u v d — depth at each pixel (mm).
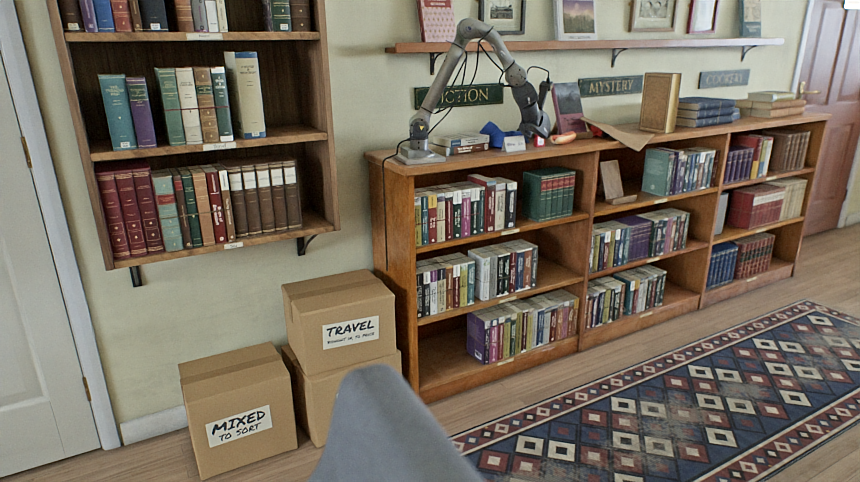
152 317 1951
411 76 2168
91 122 1690
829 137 3814
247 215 1777
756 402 2207
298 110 1983
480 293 2241
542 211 2241
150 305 1936
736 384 2323
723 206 2912
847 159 4002
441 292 2119
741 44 2922
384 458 635
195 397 1774
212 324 2064
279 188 1795
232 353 2025
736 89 3161
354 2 1981
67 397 1892
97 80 1667
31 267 1732
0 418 1811
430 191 2017
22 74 1573
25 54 1564
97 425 1965
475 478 588
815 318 2859
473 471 601
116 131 1523
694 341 2655
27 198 1676
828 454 1936
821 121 3070
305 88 1911
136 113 1531
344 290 2016
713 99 2733
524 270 2299
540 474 1854
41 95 1620
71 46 1613
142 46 1698
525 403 2225
